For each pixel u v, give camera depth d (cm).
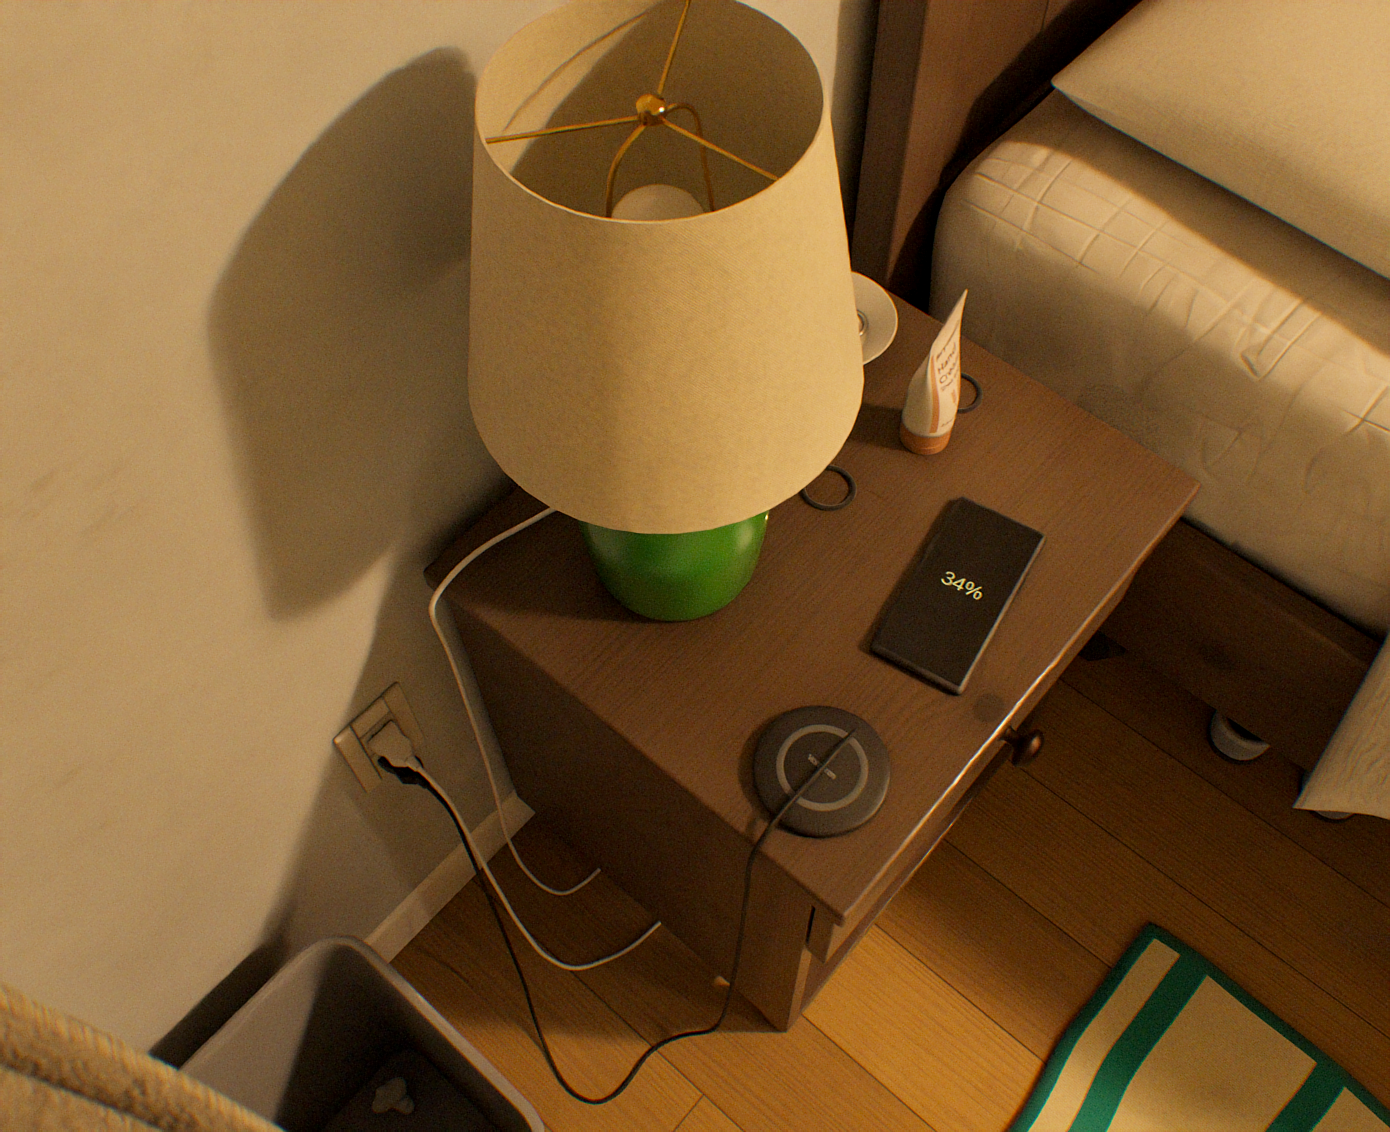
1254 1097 134.4
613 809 113.5
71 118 58.2
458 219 82.4
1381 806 113.8
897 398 106.8
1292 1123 133.1
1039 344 122.9
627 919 145.1
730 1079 136.4
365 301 80.0
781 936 103.3
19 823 82.9
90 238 62.4
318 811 112.5
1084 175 116.7
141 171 62.5
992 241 118.0
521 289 65.0
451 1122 134.1
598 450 70.3
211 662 88.7
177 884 101.6
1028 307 120.0
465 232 83.6
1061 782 152.9
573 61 71.1
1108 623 138.3
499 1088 107.0
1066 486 102.2
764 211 60.8
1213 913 144.8
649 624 96.2
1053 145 119.1
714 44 70.9
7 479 66.7
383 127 73.0
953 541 98.6
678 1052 137.8
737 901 105.4
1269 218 115.3
